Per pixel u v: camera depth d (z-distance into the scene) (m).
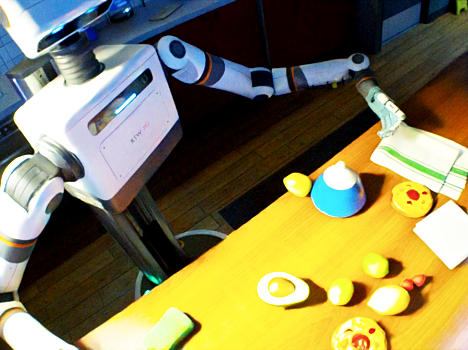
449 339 0.532
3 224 0.516
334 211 0.760
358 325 0.577
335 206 0.753
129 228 1.006
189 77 0.858
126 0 1.937
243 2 2.028
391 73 2.539
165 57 0.747
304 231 0.773
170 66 0.762
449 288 0.600
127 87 0.619
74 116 0.530
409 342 0.549
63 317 1.561
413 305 0.597
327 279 0.678
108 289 1.645
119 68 0.604
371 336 0.555
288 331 0.617
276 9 2.171
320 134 2.176
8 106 1.478
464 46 2.687
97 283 1.681
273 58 2.399
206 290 0.712
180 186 2.078
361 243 0.720
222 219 1.841
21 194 0.502
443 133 0.903
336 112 2.306
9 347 1.463
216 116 2.520
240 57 2.259
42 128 0.541
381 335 0.553
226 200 1.931
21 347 0.487
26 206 0.509
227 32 2.085
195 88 2.174
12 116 1.537
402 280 0.626
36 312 1.600
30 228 0.535
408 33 2.993
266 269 0.723
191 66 0.817
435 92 1.042
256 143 2.227
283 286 0.626
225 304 0.682
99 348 0.649
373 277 0.659
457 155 0.810
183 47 0.775
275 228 0.794
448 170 0.799
